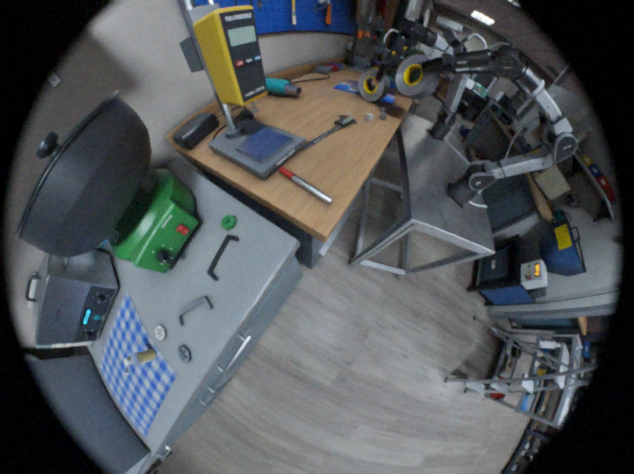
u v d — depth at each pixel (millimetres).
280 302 772
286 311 1030
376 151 352
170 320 237
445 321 971
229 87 164
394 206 1345
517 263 604
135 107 197
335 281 1109
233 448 551
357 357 913
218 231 311
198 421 621
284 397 795
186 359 206
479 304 995
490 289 800
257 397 782
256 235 309
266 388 816
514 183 752
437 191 438
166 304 248
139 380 165
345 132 378
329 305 1049
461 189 381
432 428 589
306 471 488
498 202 950
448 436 505
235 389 792
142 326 220
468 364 795
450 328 945
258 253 296
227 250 297
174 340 222
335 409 759
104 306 195
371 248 717
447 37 102
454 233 383
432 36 164
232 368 586
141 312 233
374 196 1377
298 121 396
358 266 1148
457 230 387
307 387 831
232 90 168
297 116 409
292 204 289
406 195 454
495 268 843
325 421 717
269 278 280
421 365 855
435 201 422
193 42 96
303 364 896
